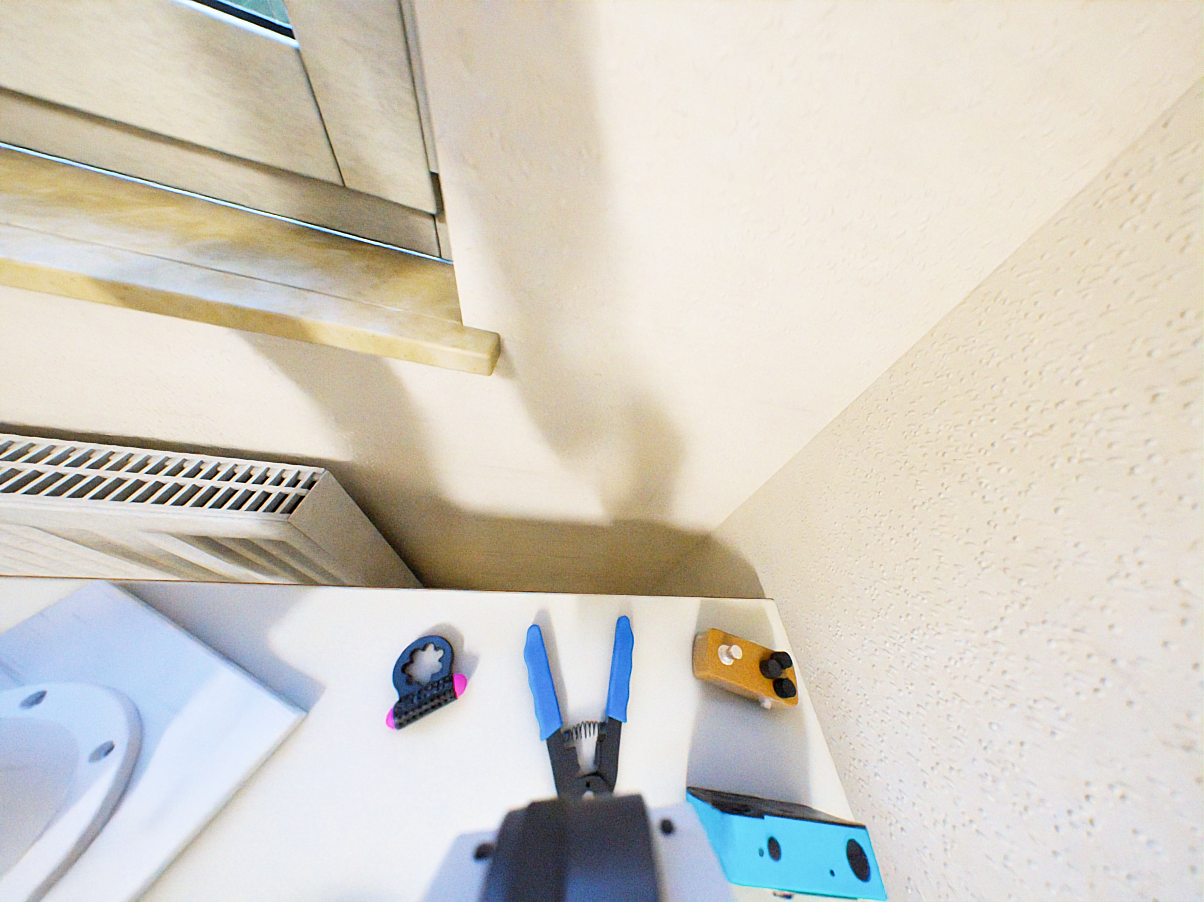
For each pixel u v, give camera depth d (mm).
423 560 605
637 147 167
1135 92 159
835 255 213
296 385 276
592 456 374
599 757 221
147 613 204
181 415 296
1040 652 183
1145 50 149
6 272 167
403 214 273
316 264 238
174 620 214
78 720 164
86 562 335
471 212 185
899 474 269
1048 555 184
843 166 177
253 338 240
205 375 264
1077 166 181
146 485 271
